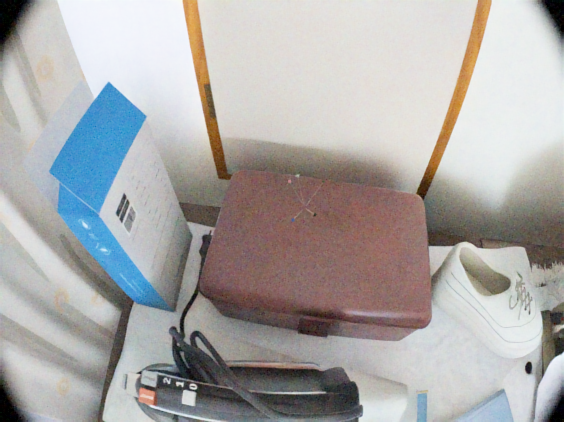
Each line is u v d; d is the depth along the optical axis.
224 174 0.596
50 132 0.228
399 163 0.479
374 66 0.357
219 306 0.380
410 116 0.405
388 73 0.360
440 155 0.467
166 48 0.407
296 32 0.339
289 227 0.379
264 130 0.475
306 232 0.374
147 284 0.350
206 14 0.329
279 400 0.227
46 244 0.309
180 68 0.436
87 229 0.262
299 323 0.340
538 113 0.351
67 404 0.325
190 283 0.453
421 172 0.484
